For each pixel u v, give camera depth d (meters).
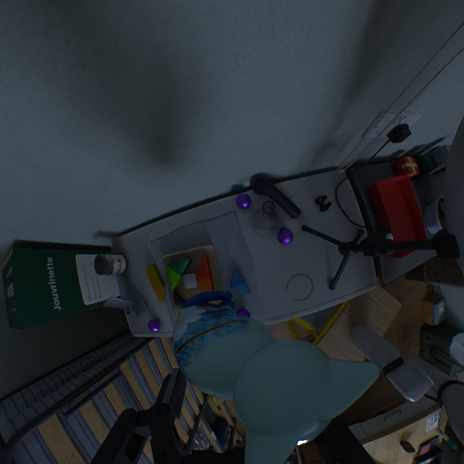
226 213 0.431
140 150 0.190
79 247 0.487
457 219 0.060
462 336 0.474
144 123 0.147
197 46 0.077
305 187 0.402
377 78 0.104
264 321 0.393
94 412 0.213
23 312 0.186
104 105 0.099
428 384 0.128
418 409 0.280
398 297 0.942
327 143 0.275
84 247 0.511
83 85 0.069
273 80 0.127
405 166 0.296
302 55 0.092
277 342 0.062
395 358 0.247
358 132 0.234
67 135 0.105
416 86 0.096
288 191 0.409
